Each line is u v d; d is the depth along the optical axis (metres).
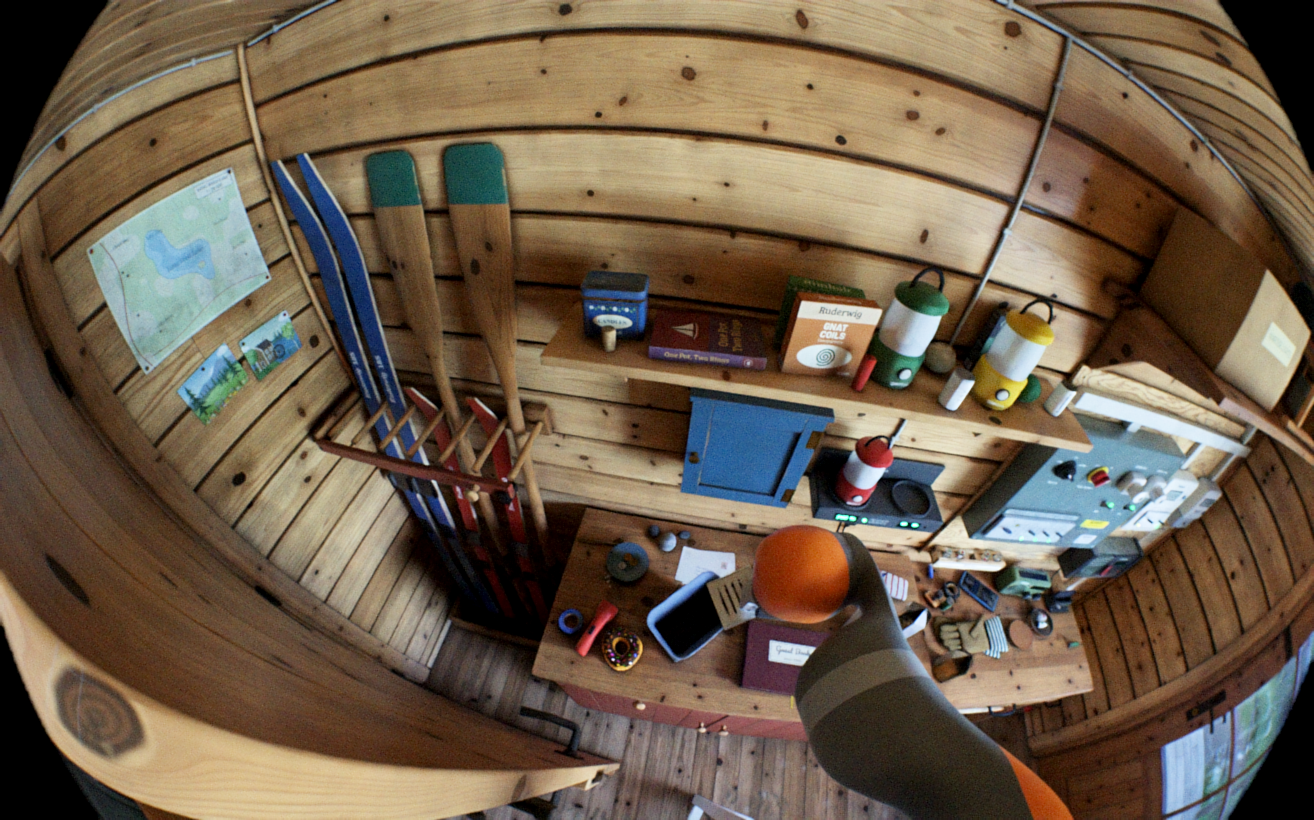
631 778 1.281
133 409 0.410
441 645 1.592
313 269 0.774
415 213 0.638
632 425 0.952
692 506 1.147
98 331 0.314
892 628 0.356
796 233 0.589
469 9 0.412
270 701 0.070
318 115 0.525
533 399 0.949
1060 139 0.385
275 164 0.544
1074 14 0.224
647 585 1.044
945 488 0.922
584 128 0.543
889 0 0.340
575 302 0.746
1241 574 0.497
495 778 0.154
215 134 0.444
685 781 1.280
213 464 0.606
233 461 0.659
